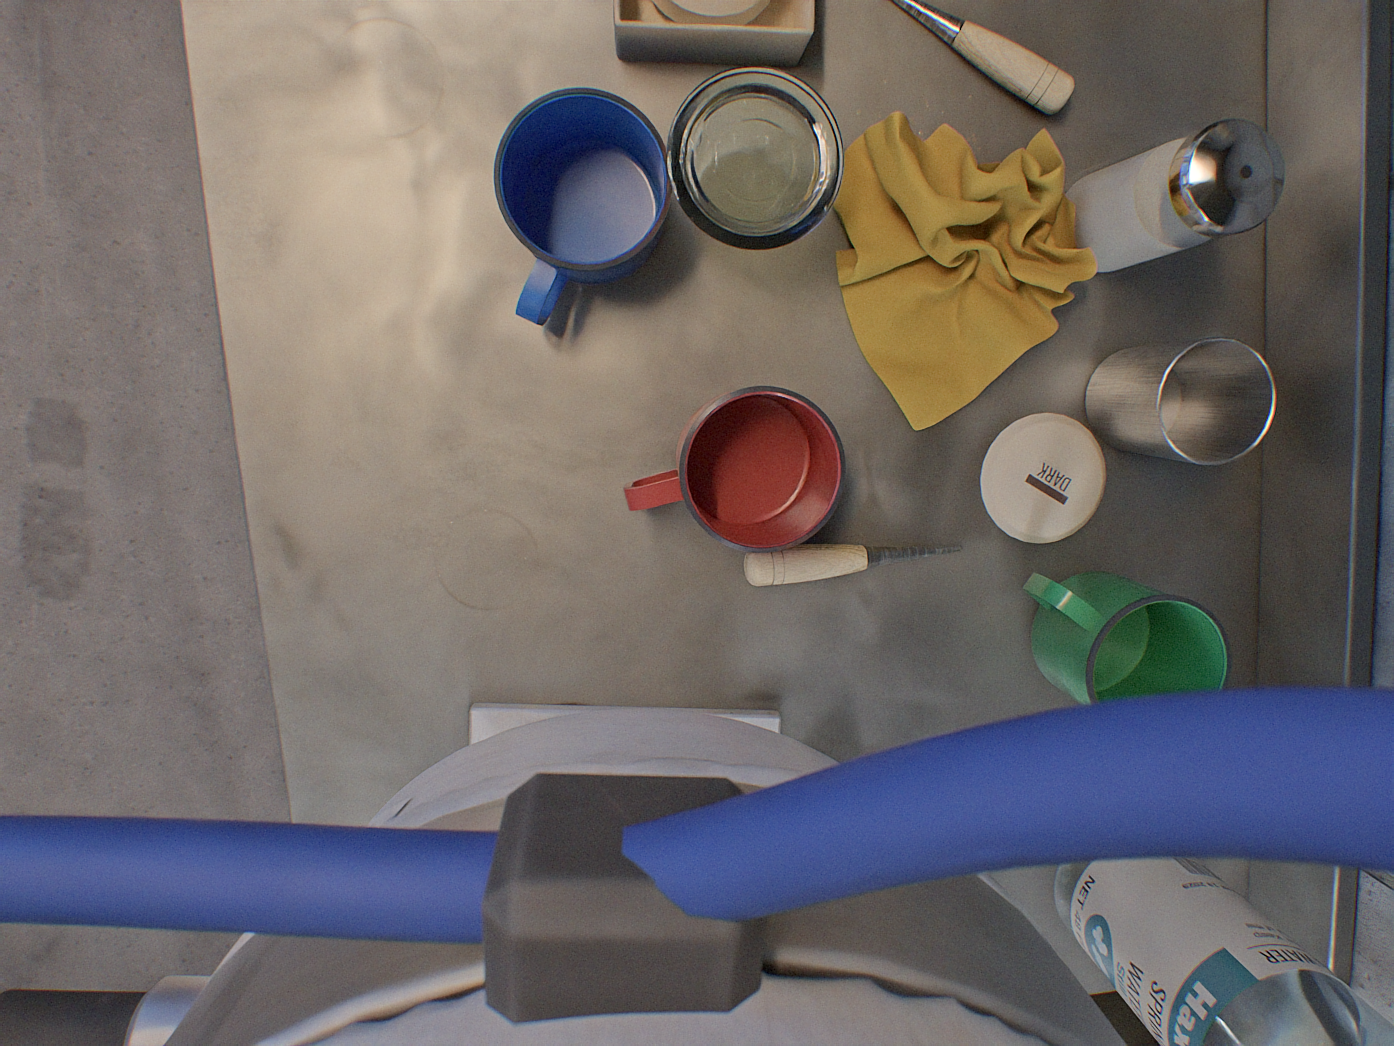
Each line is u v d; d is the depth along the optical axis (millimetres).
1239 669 596
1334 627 523
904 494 556
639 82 506
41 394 1312
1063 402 557
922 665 574
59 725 1385
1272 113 536
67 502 1338
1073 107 531
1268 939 463
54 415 1318
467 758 103
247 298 502
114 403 1324
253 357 507
